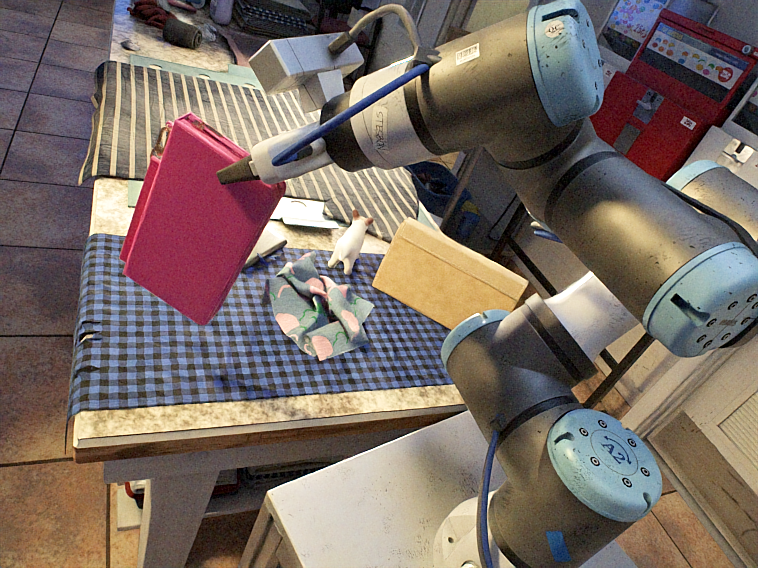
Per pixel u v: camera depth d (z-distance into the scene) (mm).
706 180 441
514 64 259
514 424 431
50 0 3834
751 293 239
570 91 254
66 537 1178
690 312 247
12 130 2359
